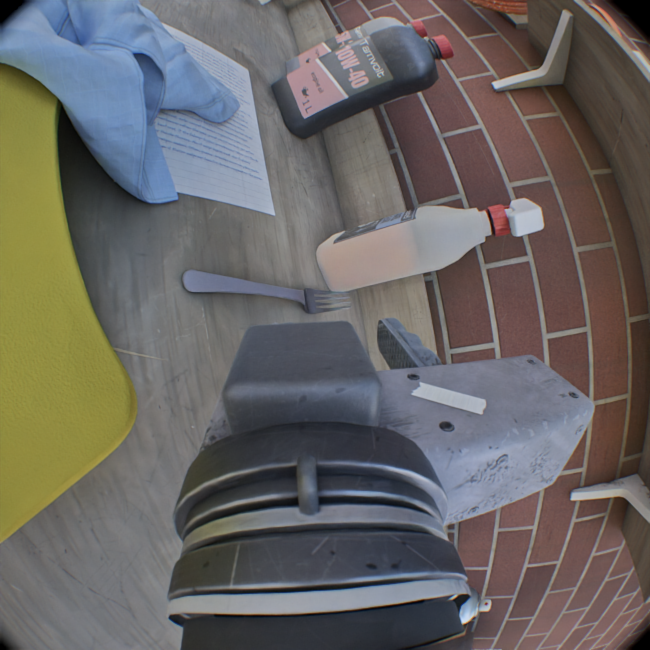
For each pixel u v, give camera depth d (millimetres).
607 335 259
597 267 259
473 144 330
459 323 380
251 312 227
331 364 58
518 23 197
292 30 428
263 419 53
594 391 273
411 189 393
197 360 175
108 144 88
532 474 71
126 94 75
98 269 123
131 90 76
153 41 78
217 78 210
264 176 265
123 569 94
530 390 77
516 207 240
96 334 76
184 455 153
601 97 144
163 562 116
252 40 276
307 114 301
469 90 309
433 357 125
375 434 53
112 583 84
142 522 116
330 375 54
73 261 69
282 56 352
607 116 156
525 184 301
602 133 191
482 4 188
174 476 143
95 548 86
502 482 69
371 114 377
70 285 68
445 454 60
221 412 76
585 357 281
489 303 354
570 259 282
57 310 63
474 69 292
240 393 51
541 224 219
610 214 233
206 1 184
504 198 322
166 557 119
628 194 194
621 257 233
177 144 172
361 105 289
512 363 95
